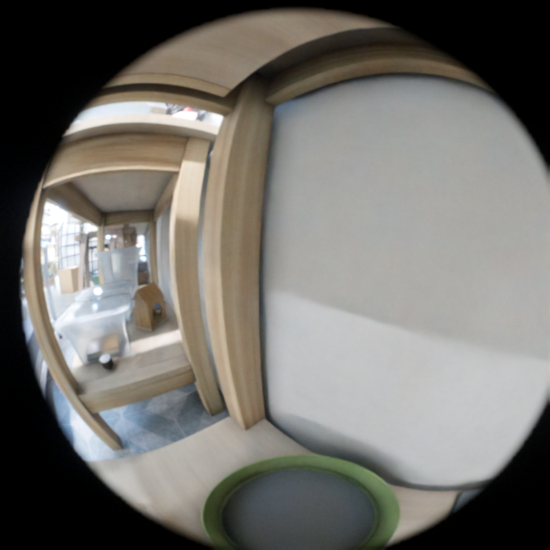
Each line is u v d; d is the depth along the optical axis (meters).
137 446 0.171
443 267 0.112
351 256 0.168
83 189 0.179
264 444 0.243
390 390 0.154
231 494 0.112
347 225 0.165
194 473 0.132
